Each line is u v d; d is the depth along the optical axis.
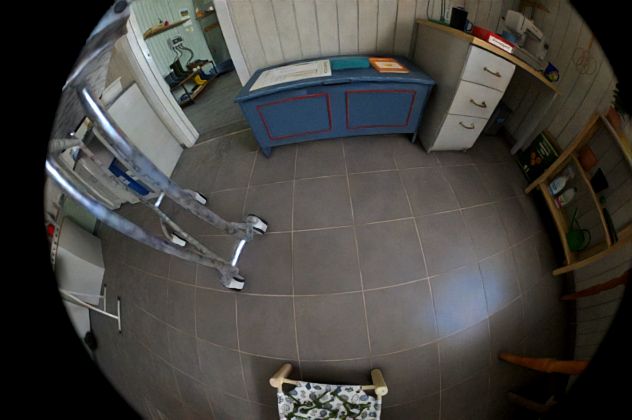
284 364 0.470
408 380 0.409
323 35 0.718
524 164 0.879
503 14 0.361
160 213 0.543
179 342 0.433
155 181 0.185
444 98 0.691
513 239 0.667
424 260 0.682
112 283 0.470
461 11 0.343
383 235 0.753
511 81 0.817
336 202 0.848
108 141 0.230
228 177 0.973
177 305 0.550
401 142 1.048
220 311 0.573
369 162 0.969
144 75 0.475
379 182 0.897
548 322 0.333
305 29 0.669
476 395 0.267
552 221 0.658
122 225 0.119
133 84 0.447
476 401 0.241
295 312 0.596
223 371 0.404
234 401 0.311
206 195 0.912
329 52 0.820
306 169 0.963
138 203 0.925
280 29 0.640
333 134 0.943
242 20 0.523
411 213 0.799
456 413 0.232
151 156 0.812
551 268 0.508
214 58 2.380
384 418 0.302
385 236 0.750
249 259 0.712
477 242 0.692
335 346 0.520
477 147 1.029
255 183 0.934
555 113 0.493
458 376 0.368
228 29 0.535
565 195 0.483
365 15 0.616
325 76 0.646
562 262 0.491
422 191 0.858
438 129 0.821
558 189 0.542
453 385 0.347
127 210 0.892
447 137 0.850
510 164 0.945
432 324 0.533
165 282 0.607
